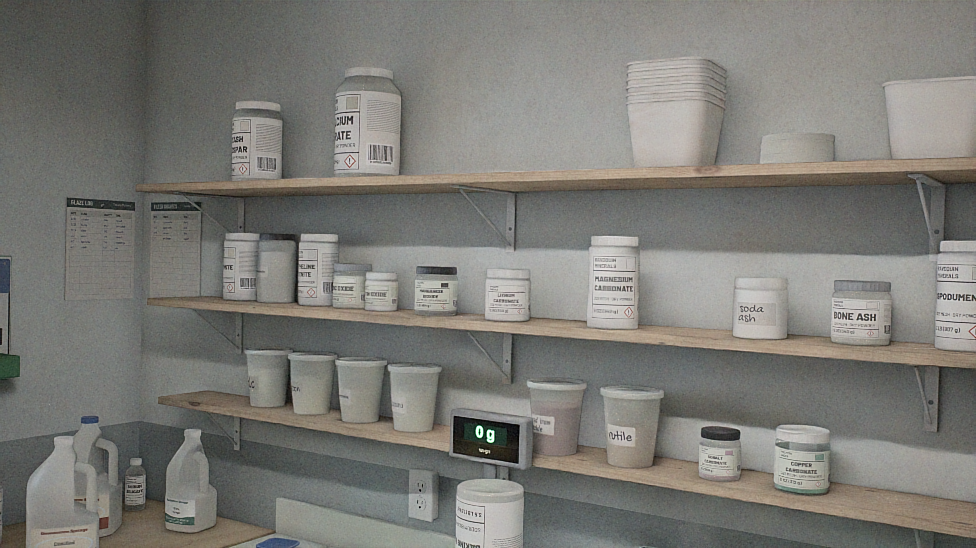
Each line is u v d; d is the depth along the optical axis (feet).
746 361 5.966
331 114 7.882
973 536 4.766
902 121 4.860
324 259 7.496
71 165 8.593
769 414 5.887
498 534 5.579
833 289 5.674
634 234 6.383
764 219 5.901
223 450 8.616
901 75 5.463
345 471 7.809
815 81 5.728
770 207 5.880
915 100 4.818
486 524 5.572
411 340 7.427
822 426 5.712
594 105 6.545
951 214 5.322
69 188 8.583
